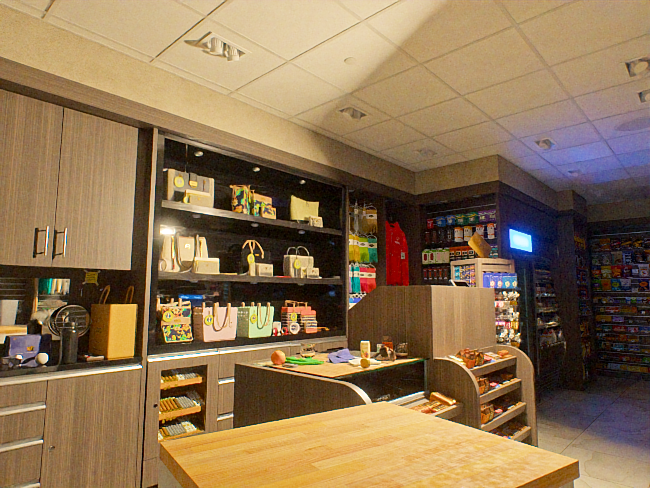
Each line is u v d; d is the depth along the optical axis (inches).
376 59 109.74
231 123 130.50
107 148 108.16
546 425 169.27
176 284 133.47
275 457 38.49
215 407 121.30
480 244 136.10
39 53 93.85
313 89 125.88
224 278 127.47
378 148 176.32
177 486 36.82
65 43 97.87
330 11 91.24
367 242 185.20
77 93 98.72
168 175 122.90
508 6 89.45
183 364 115.18
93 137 105.89
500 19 93.69
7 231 91.58
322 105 136.19
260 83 122.42
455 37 100.29
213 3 88.90
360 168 177.04
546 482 34.97
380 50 105.70
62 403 93.72
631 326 274.54
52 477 91.31
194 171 141.16
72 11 91.60
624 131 156.49
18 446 87.30
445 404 84.13
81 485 95.21
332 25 95.98
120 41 102.40
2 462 85.31
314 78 119.48
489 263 127.71
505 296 125.09
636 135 161.15
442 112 141.44
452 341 98.68
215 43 102.03
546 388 220.84
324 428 46.91
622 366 269.40
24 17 92.27
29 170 95.39
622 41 101.56
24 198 94.29
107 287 110.58
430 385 91.63
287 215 170.43
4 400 86.30
